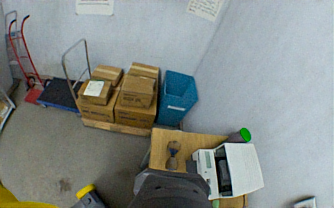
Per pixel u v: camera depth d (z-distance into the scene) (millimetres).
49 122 1115
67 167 911
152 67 1259
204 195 90
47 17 770
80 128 1218
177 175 165
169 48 1196
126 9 879
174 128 1567
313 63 215
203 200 75
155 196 75
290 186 227
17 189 465
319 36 158
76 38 1048
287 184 245
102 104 1024
